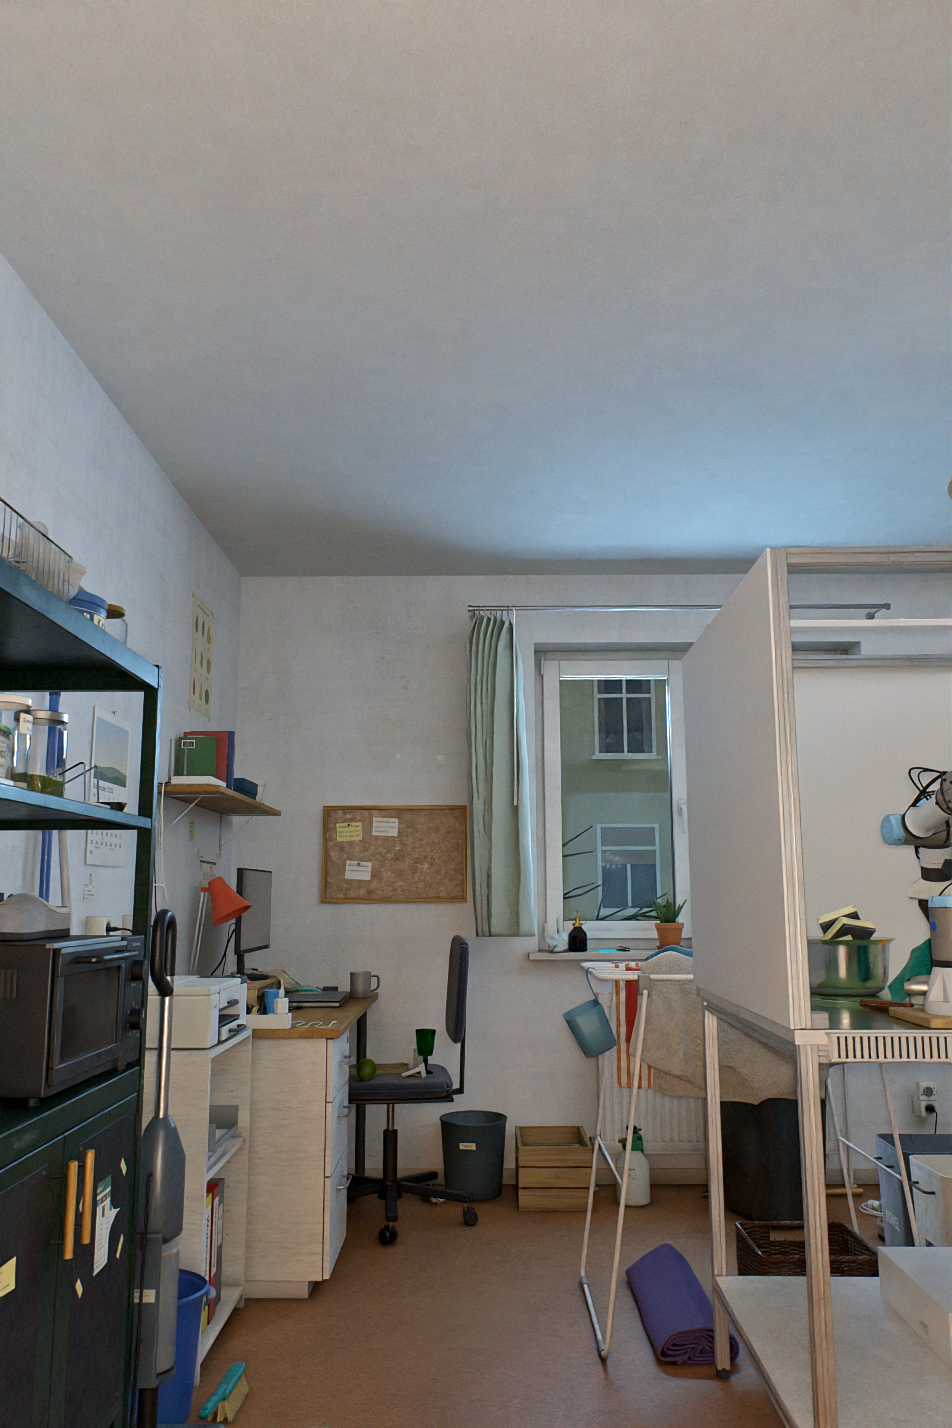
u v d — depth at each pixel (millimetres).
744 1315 2298
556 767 4618
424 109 1882
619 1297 3012
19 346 2387
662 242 2266
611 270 2367
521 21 1693
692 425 3148
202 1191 2538
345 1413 2339
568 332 2627
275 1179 3053
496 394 2951
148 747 2164
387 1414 2334
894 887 2715
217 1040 2710
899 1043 1754
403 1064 3917
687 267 2356
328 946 4364
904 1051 1749
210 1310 2696
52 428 2571
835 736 2783
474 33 1716
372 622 4587
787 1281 2500
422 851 4412
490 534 4093
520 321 2576
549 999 4321
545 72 1798
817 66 1786
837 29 1710
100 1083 1869
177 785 3323
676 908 4518
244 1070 3047
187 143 1965
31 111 1885
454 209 2156
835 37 1726
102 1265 1851
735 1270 3227
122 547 3075
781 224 2206
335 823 4435
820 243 2271
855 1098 4246
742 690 2127
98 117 1899
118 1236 1936
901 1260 2337
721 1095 2814
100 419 2899
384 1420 2308
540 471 3487
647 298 2478
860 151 1990
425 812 4439
